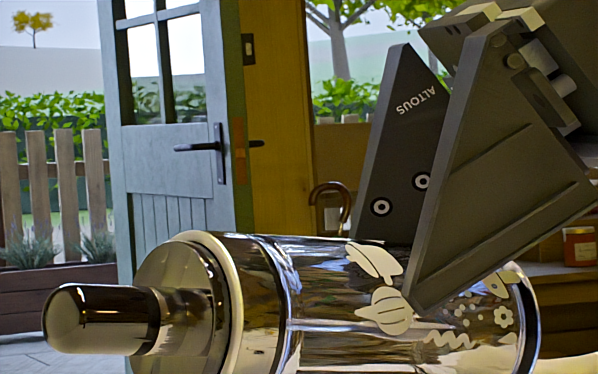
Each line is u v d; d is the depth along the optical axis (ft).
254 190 15.502
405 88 1.956
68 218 25.363
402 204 1.964
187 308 1.689
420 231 1.731
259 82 15.489
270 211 15.567
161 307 1.678
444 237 1.740
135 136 14.181
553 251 15.692
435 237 1.738
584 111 1.793
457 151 1.737
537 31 1.736
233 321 1.647
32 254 24.483
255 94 15.478
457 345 1.776
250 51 12.184
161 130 13.534
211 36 12.285
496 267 1.749
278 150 15.578
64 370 21.289
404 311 1.743
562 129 1.821
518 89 1.748
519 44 1.767
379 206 1.956
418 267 1.719
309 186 15.704
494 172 1.748
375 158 1.953
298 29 15.617
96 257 24.906
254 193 15.503
